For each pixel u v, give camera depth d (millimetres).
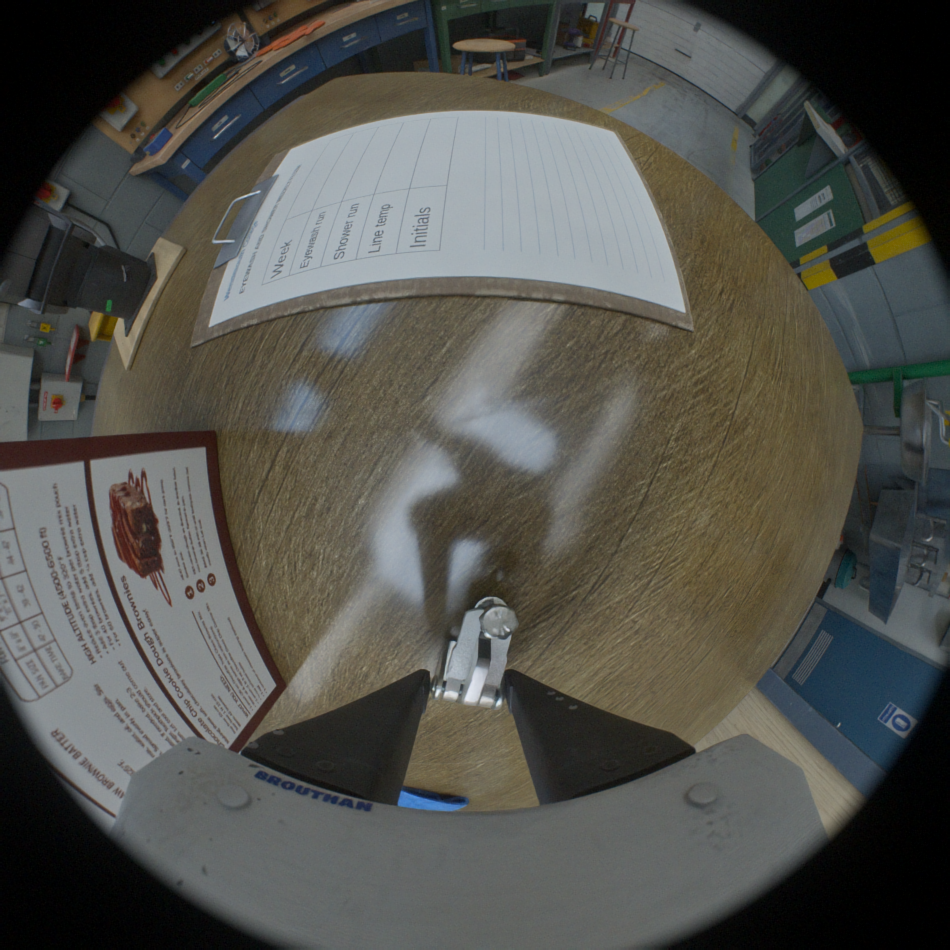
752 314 123
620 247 121
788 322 119
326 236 124
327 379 138
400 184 119
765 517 138
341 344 136
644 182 112
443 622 149
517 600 147
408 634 151
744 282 120
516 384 136
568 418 137
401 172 117
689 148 724
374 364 137
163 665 59
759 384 129
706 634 148
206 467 132
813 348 119
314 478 143
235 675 113
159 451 92
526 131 108
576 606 147
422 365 136
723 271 121
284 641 156
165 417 143
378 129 109
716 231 115
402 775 53
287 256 125
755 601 145
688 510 140
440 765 168
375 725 63
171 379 140
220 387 140
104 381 142
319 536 147
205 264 129
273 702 137
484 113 105
